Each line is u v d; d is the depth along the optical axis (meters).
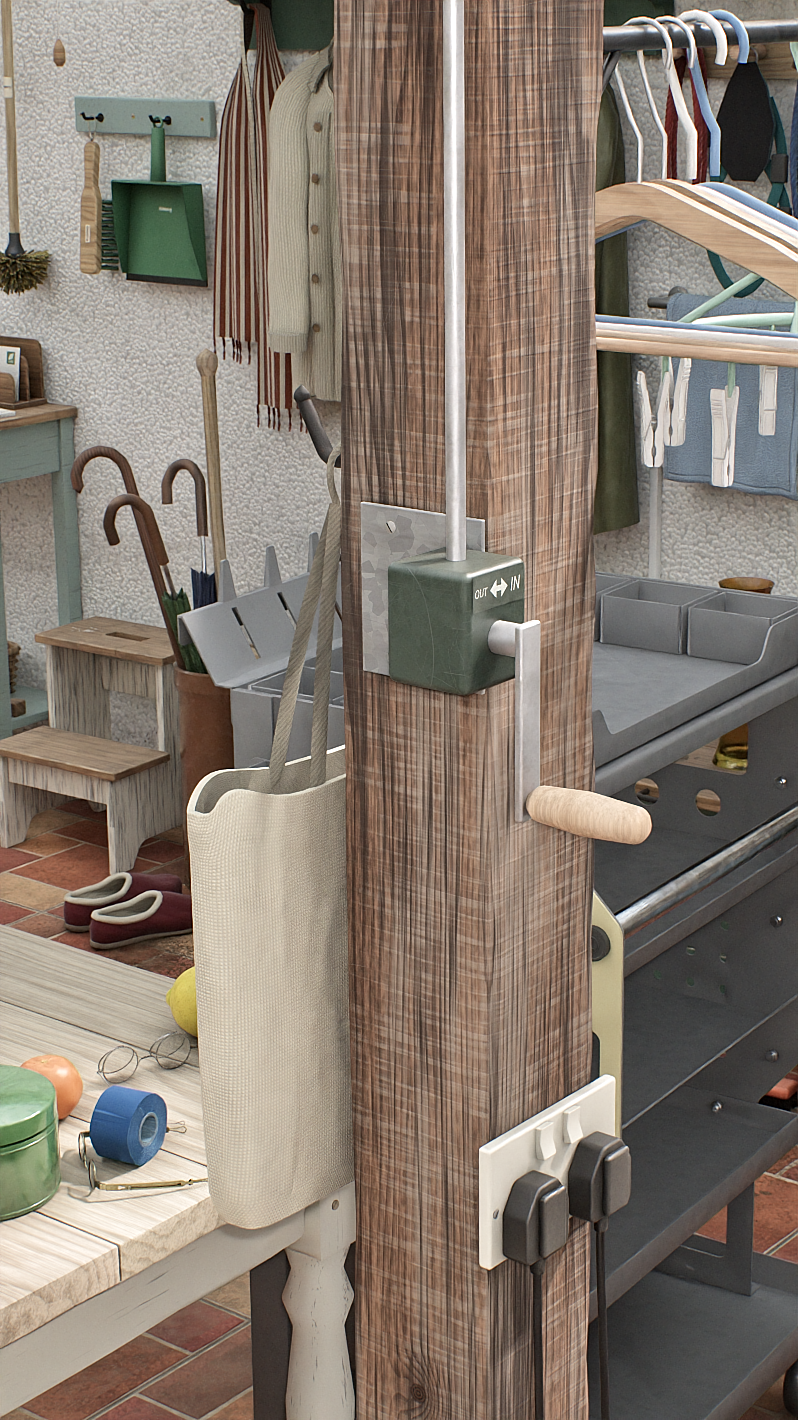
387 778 1.640
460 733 1.593
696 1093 3.156
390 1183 1.721
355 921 1.687
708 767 4.192
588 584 1.638
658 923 2.785
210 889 1.634
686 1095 3.165
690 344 1.746
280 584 2.728
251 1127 1.683
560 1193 1.664
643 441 1.934
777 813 2.714
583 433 1.605
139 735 5.434
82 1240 2.018
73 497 5.371
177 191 4.967
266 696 2.545
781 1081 3.996
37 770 5.147
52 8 5.112
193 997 2.361
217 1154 1.697
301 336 4.661
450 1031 1.655
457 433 1.491
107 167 5.116
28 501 5.486
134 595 5.347
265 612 2.692
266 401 4.927
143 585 5.323
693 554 4.446
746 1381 2.930
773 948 3.048
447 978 1.646
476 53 1.470
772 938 3.046
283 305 4.667
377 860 1.661
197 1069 2.330
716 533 4.406
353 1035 1.713
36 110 5.205
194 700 4.835
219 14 4.843
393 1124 1.707
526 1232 1.652
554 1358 1.765
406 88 1.506
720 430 1.845
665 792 3.080
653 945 2.667
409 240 1.530
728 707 2.716
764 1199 3.709
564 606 1.621
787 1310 3.157
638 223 1.833
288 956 1.678
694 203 1.693
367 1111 1.719
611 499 4.382
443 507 1.560
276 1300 2.738
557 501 1.595
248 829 1.633
